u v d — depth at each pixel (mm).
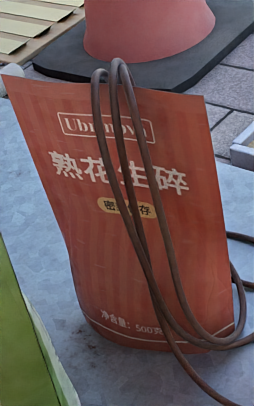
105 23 1304
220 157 1081
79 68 1333
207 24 1344
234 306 552
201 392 498
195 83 1257
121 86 432
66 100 456
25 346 390
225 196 655
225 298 504
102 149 426
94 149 473
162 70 1268
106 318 536
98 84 433
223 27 1349
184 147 436
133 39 1297
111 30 1304
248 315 543
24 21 1577
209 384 502
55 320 577
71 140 477
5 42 1507
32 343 389
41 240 657
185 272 489
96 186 495
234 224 624
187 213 472
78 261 532
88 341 553
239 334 522
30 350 392
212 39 1321
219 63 1298
